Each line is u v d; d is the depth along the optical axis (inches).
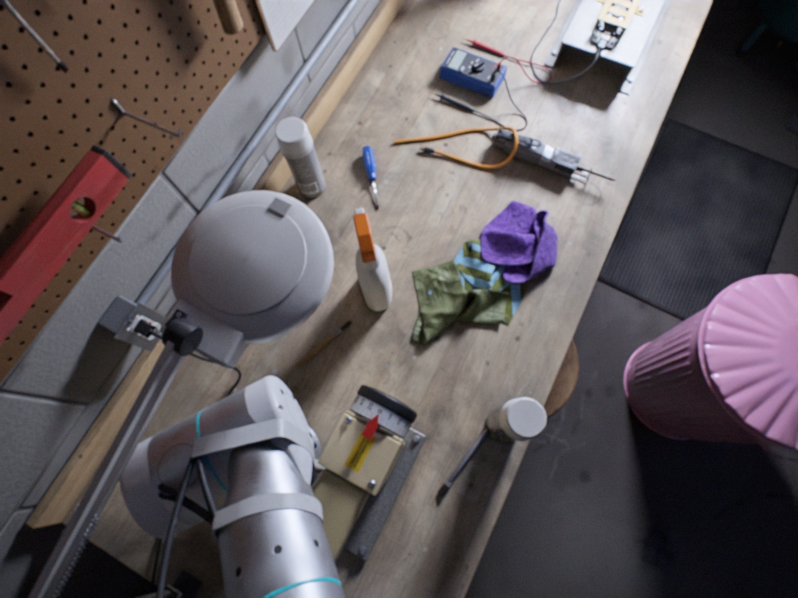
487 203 42.42
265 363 38.53
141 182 27.87
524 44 47.91
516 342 38.35
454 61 45.69
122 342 34.11
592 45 43.56
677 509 66.28
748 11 93.75
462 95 46.21
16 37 18.78
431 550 33.80
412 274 40.53
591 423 70.34
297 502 18.51
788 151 83.59
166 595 30.14
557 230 41.34
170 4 24.56
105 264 29.48
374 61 47.91
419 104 46.06
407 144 44.67
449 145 44.47
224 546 17.69
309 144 36.96
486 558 65.20
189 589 33.17
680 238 78.76
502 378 37.48
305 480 20.22
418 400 37.17
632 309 75.61
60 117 21.78
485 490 34.93
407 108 45.96
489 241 40.47
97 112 23.36
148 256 32.70
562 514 66.61
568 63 46.97
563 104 45.46
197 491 20.24
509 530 66.20
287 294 20.28
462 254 40.56
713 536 65.06
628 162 43.22
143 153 27.07
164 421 37.34
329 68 43.89
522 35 48.28
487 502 34.67
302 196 43.31
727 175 82.13
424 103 46.08
